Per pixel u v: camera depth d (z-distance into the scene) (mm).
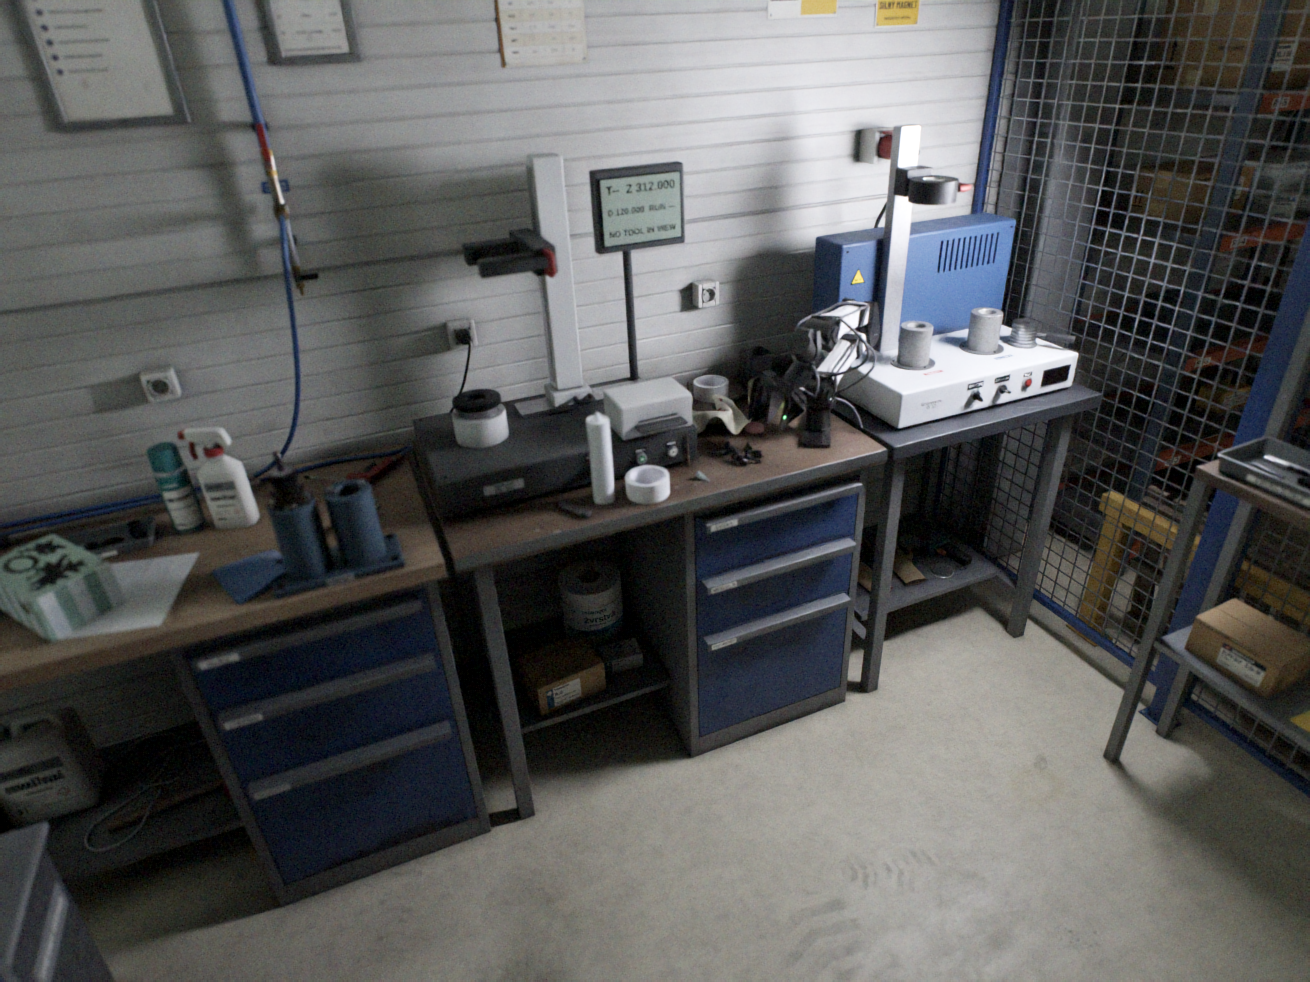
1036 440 2873
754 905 1907
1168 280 3087
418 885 1987
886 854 2009
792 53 2119
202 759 2108
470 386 2178
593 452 1767
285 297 1901
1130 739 2291
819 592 2204
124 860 1856
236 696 1650
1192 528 1843
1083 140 2361
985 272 2351
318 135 1781
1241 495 1710
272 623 1610
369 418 2108
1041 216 2556
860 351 2126
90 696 2141
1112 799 2119
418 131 1856
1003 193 2566
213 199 1757
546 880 1986
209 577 1640
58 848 1884
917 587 2624
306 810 1848
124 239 1725
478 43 1825
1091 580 2589
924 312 2328
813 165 2287
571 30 1886
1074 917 1845
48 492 1883
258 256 1840
